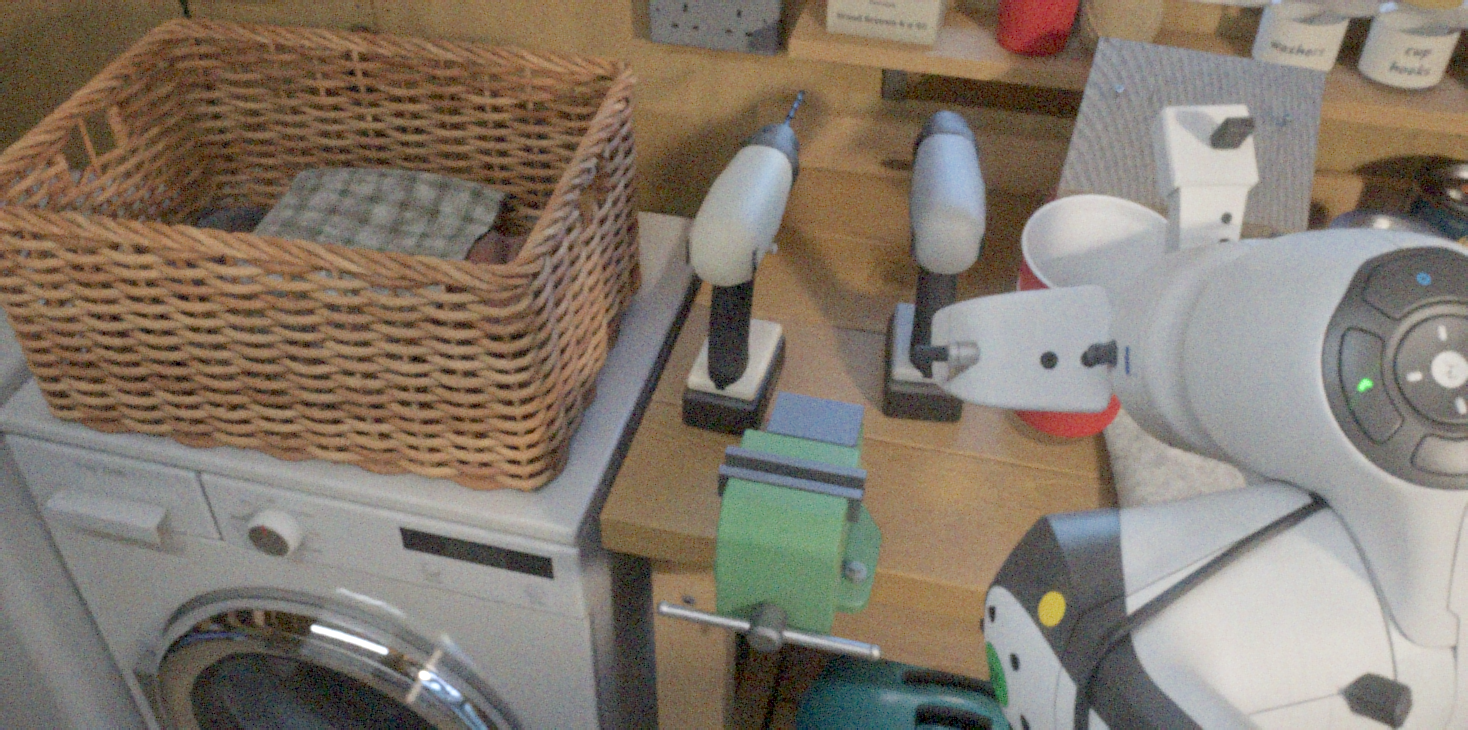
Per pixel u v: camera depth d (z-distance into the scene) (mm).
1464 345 362
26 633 1398
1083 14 1224
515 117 1315
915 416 1132
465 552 1162
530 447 1177
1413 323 363
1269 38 1189
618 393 1245
